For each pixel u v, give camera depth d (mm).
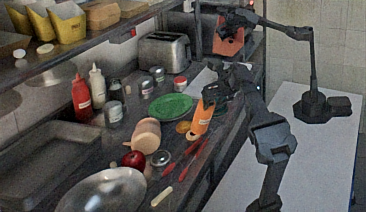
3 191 971
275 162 708
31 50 943
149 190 993
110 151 1148
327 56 2422
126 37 1211
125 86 1577
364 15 2285
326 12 2332
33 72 847
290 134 756
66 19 1026
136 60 1740
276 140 737
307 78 2504
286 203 1054
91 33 1087
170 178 1040
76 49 980
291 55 2476
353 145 1334
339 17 2323
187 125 1276
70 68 1077
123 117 1340
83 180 929
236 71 950
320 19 2356
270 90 2595
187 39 1755
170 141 1209
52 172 1047
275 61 2516
